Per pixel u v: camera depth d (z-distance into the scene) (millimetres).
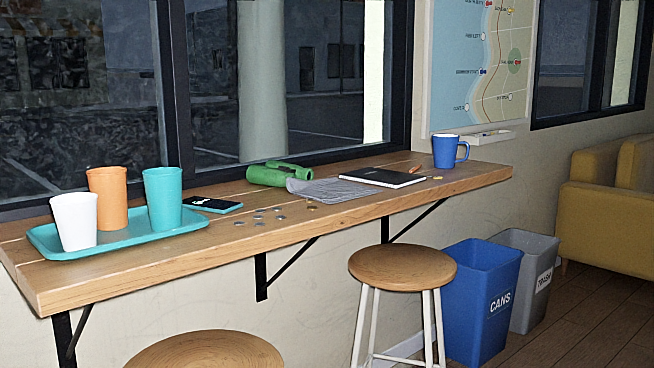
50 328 1187
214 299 1489
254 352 1074
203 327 1479
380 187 1365
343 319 1891
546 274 2373
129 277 827
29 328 1155
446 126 2107
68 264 846
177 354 1068
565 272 3006
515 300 2345
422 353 2228
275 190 1342
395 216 1996
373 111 2099
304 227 1069
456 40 2056
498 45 2277
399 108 1937
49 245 929
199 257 910
